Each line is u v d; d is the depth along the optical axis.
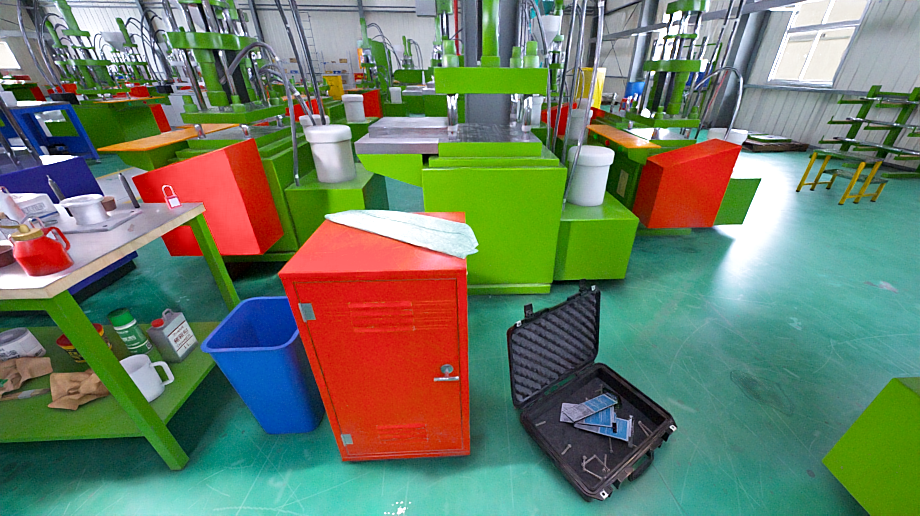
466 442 1.210
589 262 2.203
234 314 1.257
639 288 2.294
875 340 1.869
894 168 5.139
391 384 1.044
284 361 1.146
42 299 0.865
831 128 6.027
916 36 4.878
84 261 0.946
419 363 1.007
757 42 7.431
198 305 2.099
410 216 1.118
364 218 1.106
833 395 1.552
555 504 1.157
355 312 0.901
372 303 0.889
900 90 5.067
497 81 1.730
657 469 1.260
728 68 2.580
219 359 1.120
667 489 1.200
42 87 14.665
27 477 1.220
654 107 2.885
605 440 1.338
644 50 11.885
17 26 13.882
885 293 2.263
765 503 1.164
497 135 2.053
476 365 1.693
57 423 1.164
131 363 1.241
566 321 1.432
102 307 2.075
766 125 7.307
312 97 4.883
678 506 1.154
